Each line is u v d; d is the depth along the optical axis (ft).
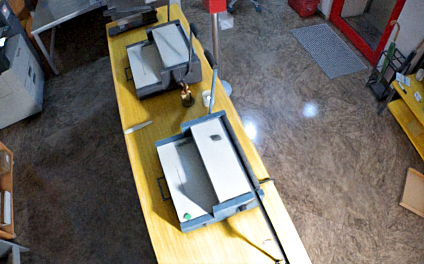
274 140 7.651
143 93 4.657
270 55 9.469
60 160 7.599
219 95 4.773
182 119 4.541
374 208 6.377
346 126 7.779
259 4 10.796
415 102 6.316
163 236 3.545
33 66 8.363
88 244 6.261
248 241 3.464
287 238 3.448
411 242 5.726
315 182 6.919
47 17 7.985
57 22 7.909
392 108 7.389
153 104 4.739
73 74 9.542
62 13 7.974
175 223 3.639
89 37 10.717
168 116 4.587
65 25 11.517
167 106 4.699
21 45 7.568
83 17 11.701
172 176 3.764
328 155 7.310
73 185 7.156
